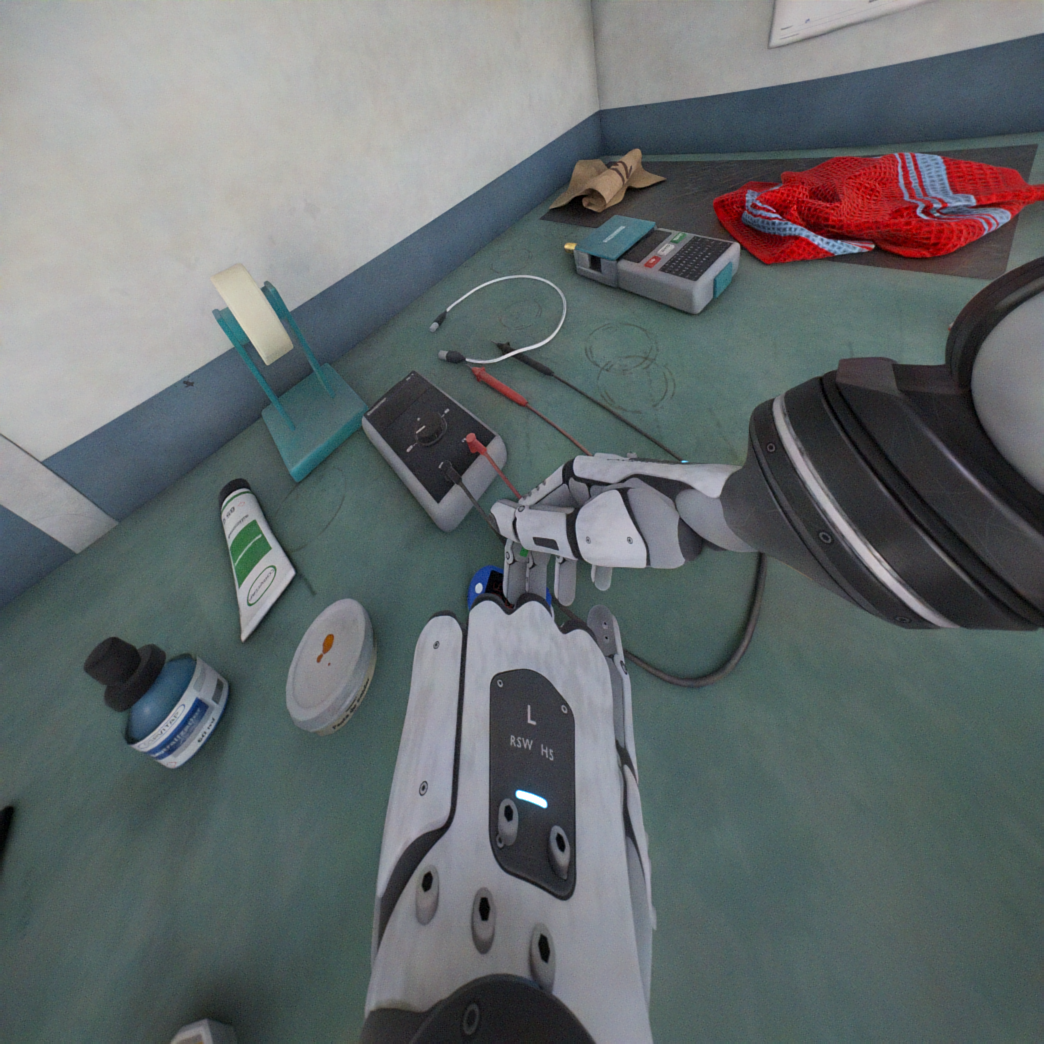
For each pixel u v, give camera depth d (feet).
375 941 0.345
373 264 2.131
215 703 0.990
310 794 0.866
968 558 0.371
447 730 0.414
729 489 0.504
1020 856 0.667
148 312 1.555
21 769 1.105
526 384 1.545
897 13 2.026
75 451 1.513
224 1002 0.752
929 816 0.689
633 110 3.079
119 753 1.045
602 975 0.317
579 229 2.457
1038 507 0.372
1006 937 0.635
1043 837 0.676
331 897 0.773
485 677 0.458
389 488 1.352
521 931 0.320
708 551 0.964
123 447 1.590
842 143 2.328
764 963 0.636
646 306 1.707
